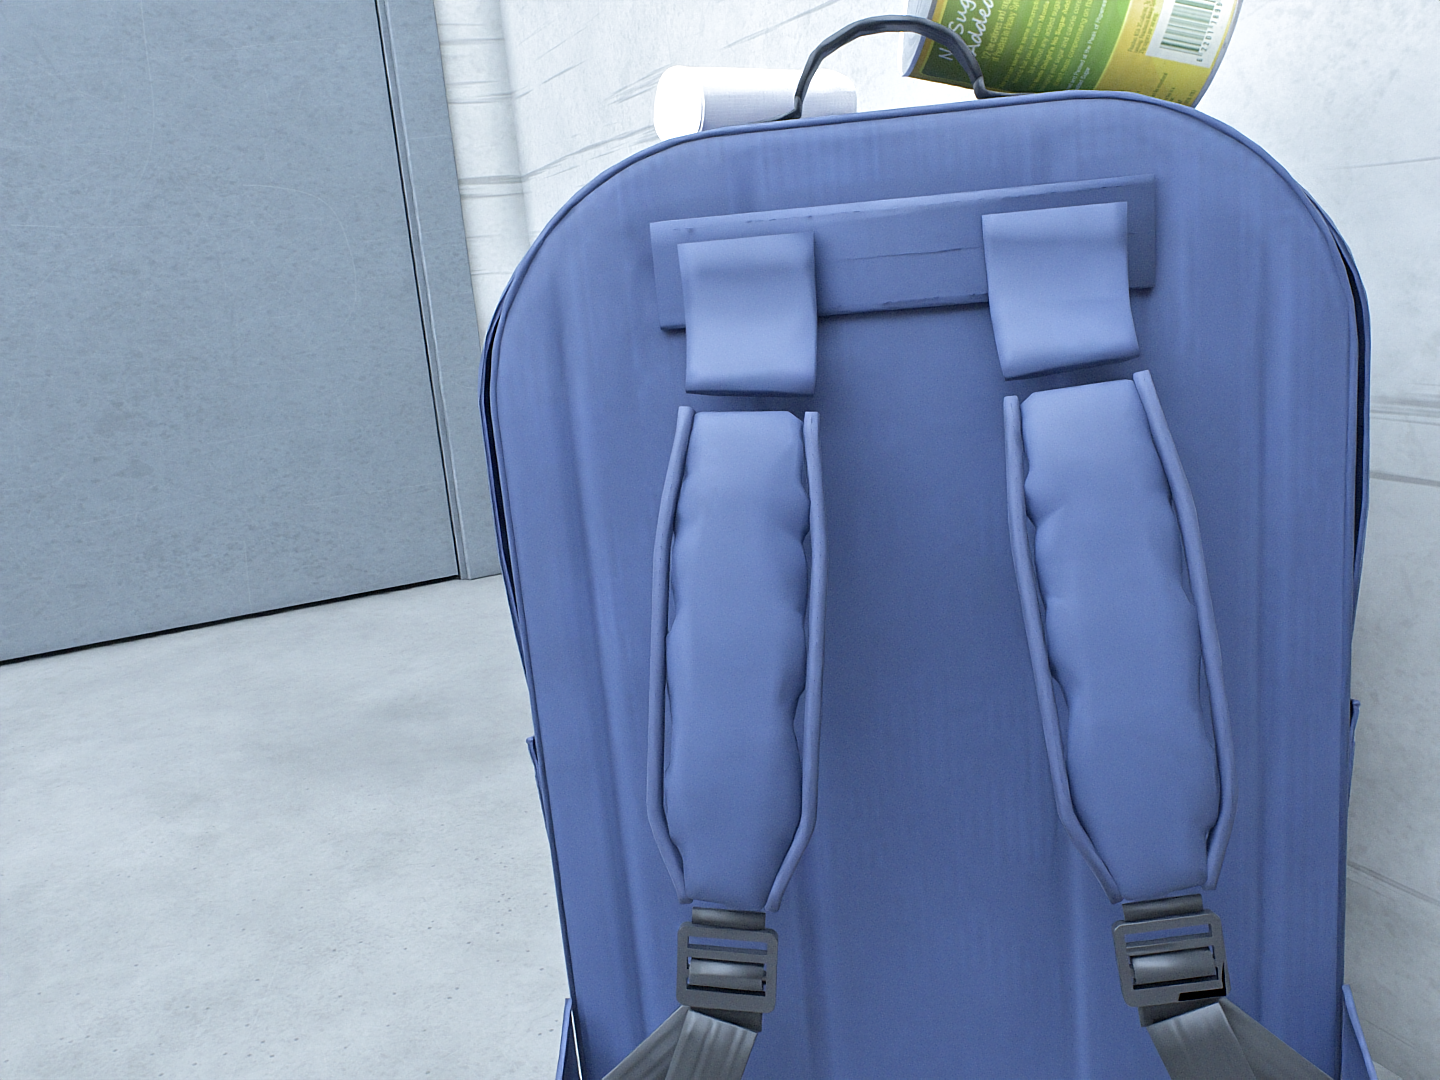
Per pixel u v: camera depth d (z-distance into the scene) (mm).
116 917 835
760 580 389
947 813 455
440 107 1546
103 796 1044
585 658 456
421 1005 701
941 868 460
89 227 1422
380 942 772
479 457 1641
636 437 435
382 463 1603
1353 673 556
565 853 478
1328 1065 464
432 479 1634
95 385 1451
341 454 1580
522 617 457
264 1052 671
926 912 465
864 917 468
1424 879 541
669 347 426
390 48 1521
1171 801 383
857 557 436
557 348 432
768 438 393
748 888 407
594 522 444
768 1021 483
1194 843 386
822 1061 488
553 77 1423
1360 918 577
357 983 729
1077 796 391
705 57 1050
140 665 1415
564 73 1386
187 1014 714
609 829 472
